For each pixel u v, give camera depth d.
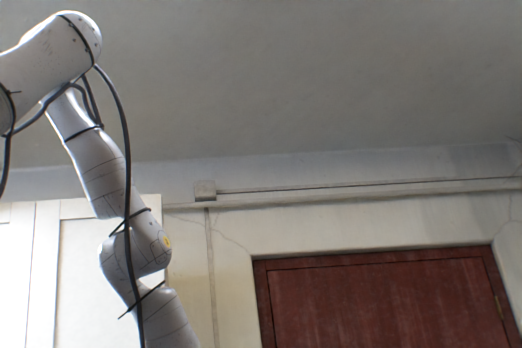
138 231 1.138
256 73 2.821
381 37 2.738
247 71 2.809
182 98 2.887
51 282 2.261
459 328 2.793
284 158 3.187
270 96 2.921
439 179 3.134
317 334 2.764
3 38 2.588
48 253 2.317
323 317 2.803
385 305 2.838
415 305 2.842
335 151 3.208
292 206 3.049
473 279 2.912
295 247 2.939
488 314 2.828
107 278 1.157
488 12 2.692
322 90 2.921
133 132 3.008
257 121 3.025
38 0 2.480
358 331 2.775
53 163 3.109
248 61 2.770
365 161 3.189
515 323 2.810
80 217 2.395
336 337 2.759
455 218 3.038
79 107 1.206
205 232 2.967
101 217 1.162
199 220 2.999
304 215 3.025
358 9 2.628
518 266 2.918
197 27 2.627
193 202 2.998
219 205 3.001
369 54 2.797
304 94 2.929
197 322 2.747
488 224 3.026
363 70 2.857
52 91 1.186
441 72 2.902
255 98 2.923
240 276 2.859
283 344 2.738
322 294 2.858
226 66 2.780
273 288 2.867
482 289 2.888
